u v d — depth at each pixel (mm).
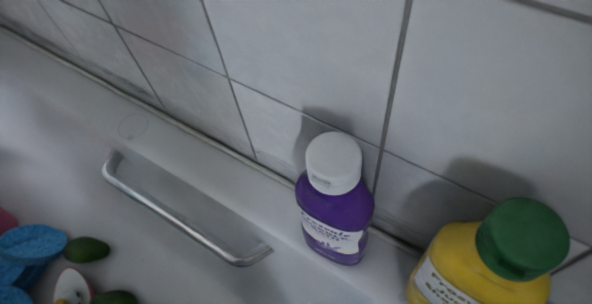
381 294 389
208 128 478
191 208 562
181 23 318
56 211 925
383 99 250
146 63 427
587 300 300
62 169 936
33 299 822
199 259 797
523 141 212
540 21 158
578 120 183
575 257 269
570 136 193
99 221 902
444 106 225
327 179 255
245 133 424
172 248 839
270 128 378
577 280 286
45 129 771
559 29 156
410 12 189
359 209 294
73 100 554
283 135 374
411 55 209
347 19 215
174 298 802
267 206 447
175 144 501
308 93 294
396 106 249
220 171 476
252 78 323
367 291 395
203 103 425
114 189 818
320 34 236
